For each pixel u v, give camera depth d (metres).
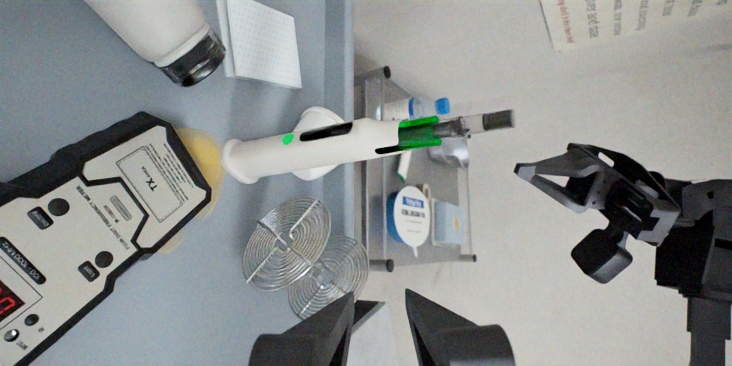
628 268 1.097
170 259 0.268
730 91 1.028
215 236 0.300
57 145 0.218
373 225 0.831
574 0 0.815
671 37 0.976
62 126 0.221
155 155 0.232
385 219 0.798
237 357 0.308
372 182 0.842
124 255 0.213
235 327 0.309
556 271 1.193
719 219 0.386
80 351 0.220
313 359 0.119
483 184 1.345
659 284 0.432
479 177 1.355
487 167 1.345
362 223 0.818
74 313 0.191
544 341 1.187
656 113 1.106
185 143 0.284
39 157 0.211
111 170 0.211
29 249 0.179
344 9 0.433
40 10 0.217
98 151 0.206
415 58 1.081
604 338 1.107
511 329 1.241
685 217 0.376
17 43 0.207
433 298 1.391
